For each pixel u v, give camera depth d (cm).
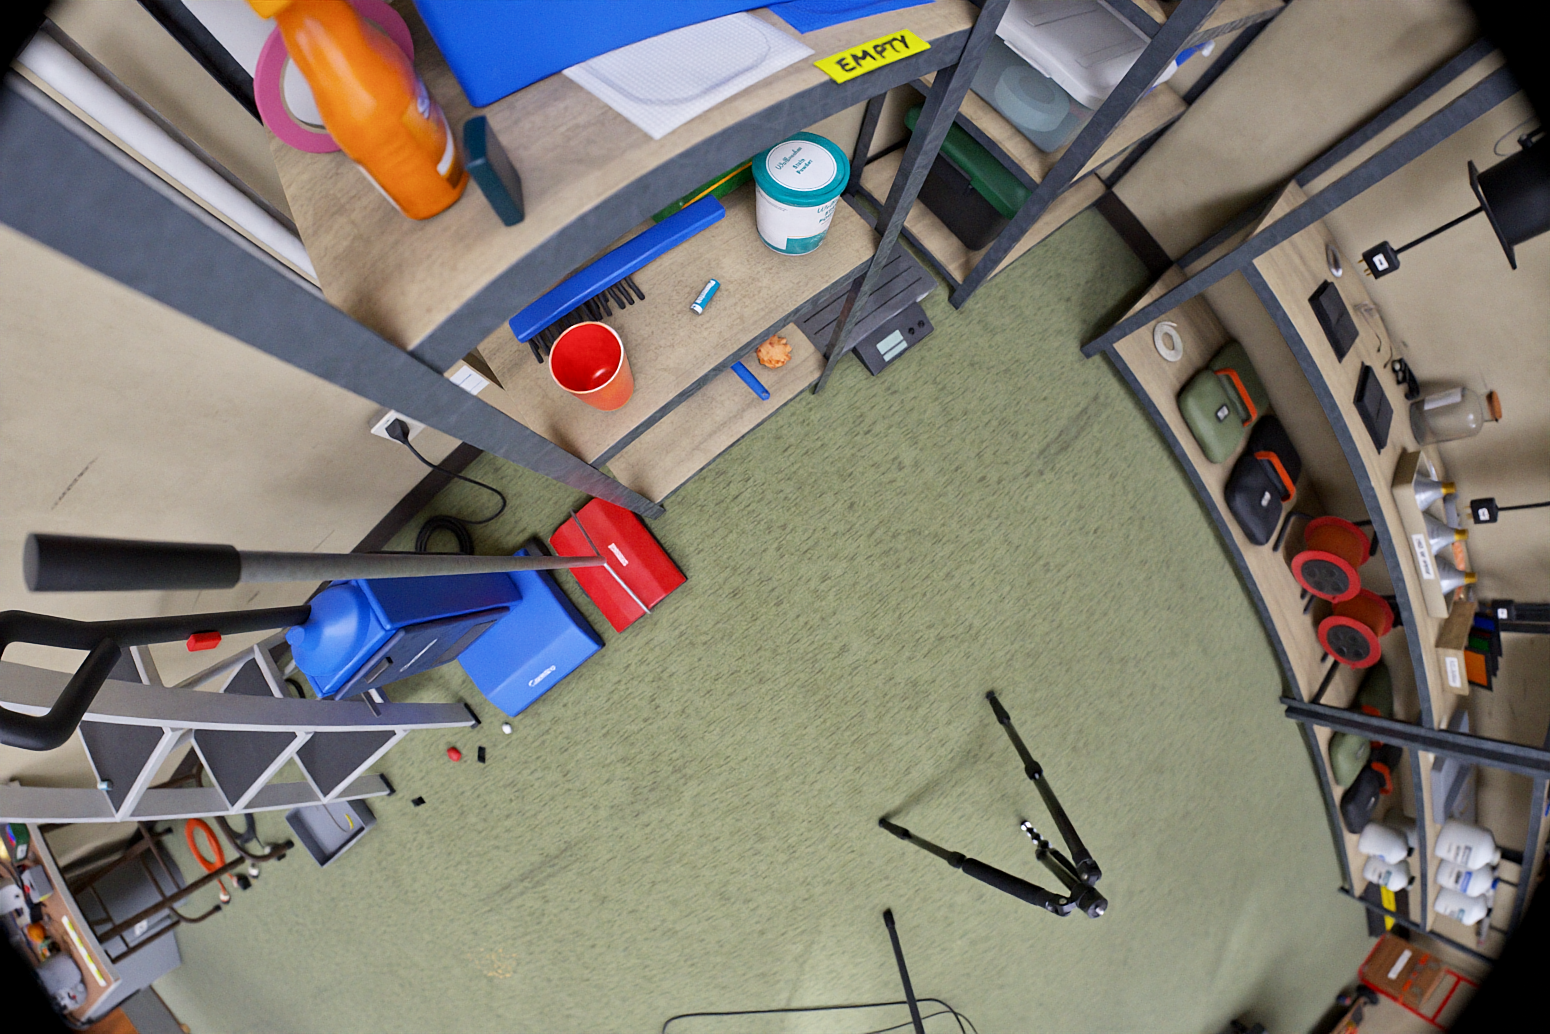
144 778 39.0
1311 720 107.9
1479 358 47.0
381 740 88.5
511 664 106.5
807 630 119.0
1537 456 37.5
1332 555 91.5
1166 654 121.0
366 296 23.5
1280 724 119.7
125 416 35.2
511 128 24.8
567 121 24.9
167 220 8.2
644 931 109.2
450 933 105.9
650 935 109.1
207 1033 84.7
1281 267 67.5
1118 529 124.0
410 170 19.8
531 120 24.9
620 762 114.3
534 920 108.1
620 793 113.4
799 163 50.3
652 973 107.5
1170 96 83.1
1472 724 66.7
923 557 121.5
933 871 113.3
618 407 58.7
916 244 122.6
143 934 76.0
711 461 109.7
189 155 20.2
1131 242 132.3
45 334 20.2
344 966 100.9
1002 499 123.6
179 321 35.3
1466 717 62.7
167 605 60.6
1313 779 117.7
